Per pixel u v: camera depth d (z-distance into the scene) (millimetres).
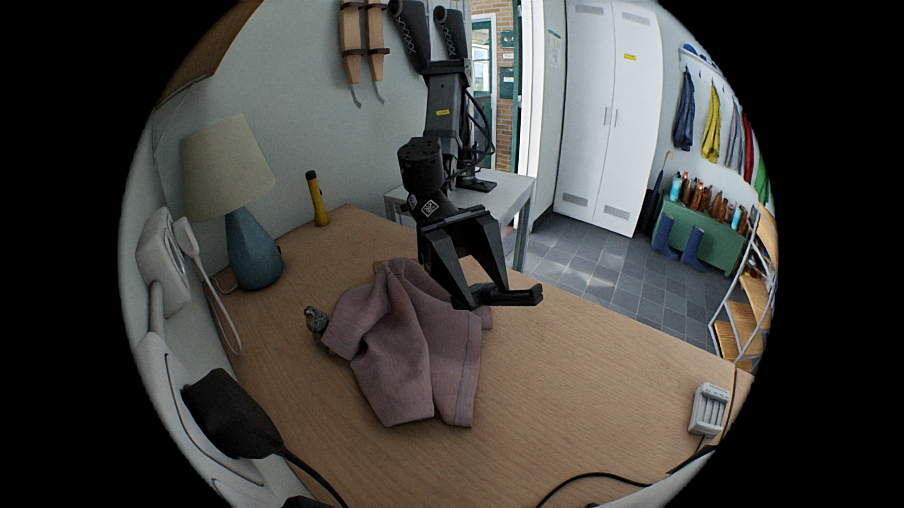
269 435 88
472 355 380
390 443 280
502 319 439
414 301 418
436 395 313
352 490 226
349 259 593
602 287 1773
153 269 145
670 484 64
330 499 212
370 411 315
